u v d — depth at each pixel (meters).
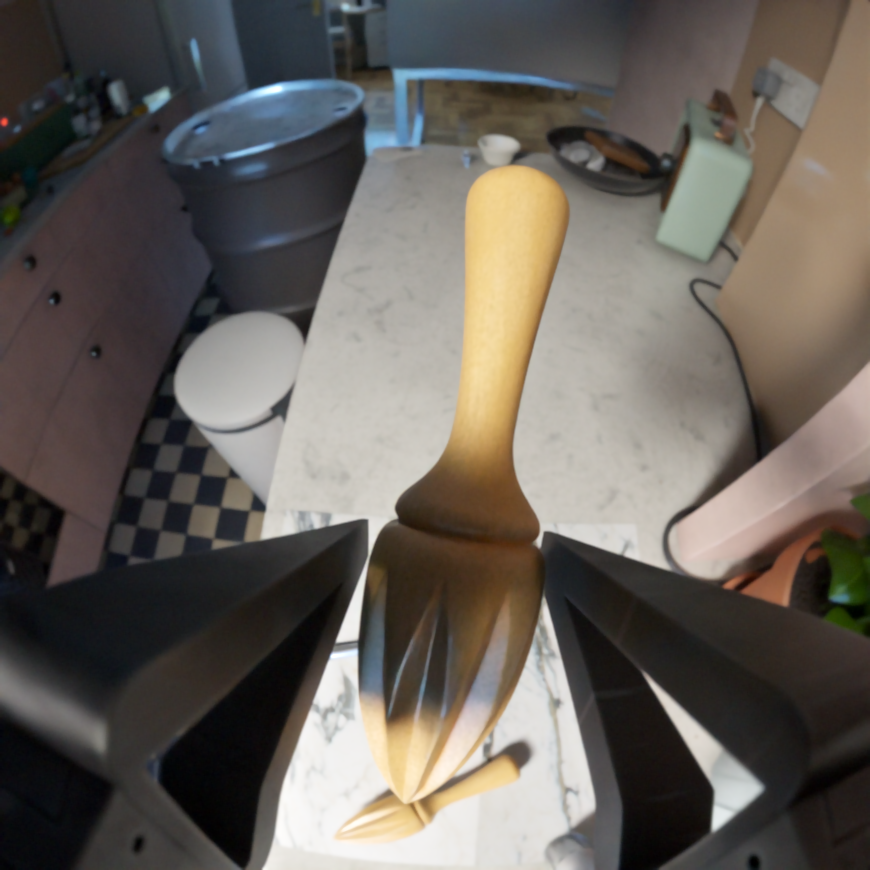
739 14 0.428
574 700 0.068
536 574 0.080
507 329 0.089
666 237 0.577
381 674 0.081
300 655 0.067
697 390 0.475
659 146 0.902
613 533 0.392
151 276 1.395
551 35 1.053
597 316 0.529
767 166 0.512
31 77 0.859
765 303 0.433
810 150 0.295
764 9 0.356
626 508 0.405
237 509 1.343
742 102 0.524
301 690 0.062
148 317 1.418
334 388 0.473
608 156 0.643
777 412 0.420
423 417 0.455
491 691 0.076
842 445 0.185
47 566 0.922
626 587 0.057
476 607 0.073
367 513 0.405
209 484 1.383
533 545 0.088
